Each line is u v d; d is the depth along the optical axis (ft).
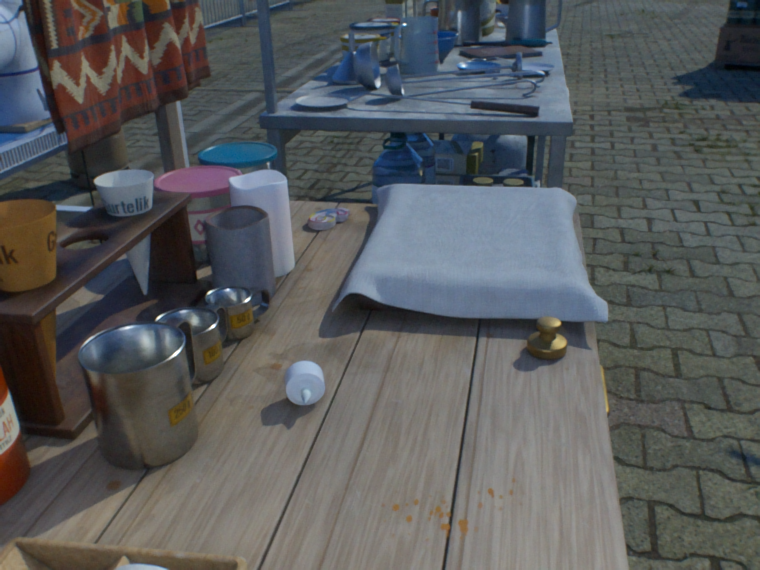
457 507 1.876
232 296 2.753
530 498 1.900
